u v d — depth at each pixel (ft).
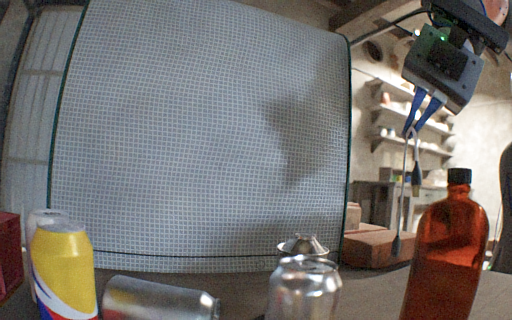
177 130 1.581
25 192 5.538
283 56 1.839
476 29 0.695
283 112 1.810
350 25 7.974
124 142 1.458
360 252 1.905
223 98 1.684
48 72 5.653
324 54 1.987
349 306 1.216
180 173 1.592
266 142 1.767
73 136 1.341
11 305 0.692
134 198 1.484
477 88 9.784
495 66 8.490
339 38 2.063
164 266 1.530
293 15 8.331
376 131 9.524
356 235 2.145
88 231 1.375
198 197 1.635
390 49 10.150
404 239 1.989
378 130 8.919
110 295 0.776
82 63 1.351
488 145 9.270
